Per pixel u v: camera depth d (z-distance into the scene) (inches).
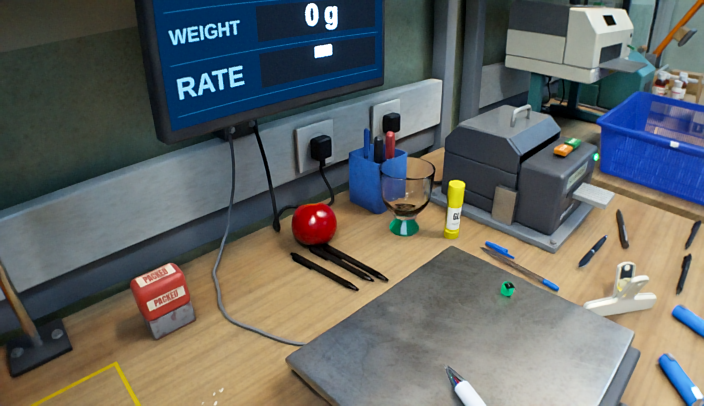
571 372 15.49
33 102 18.77
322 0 19.62
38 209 18.97
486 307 19.30
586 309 18.63
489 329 18.03
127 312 21.80
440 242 27.40
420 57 38.72
